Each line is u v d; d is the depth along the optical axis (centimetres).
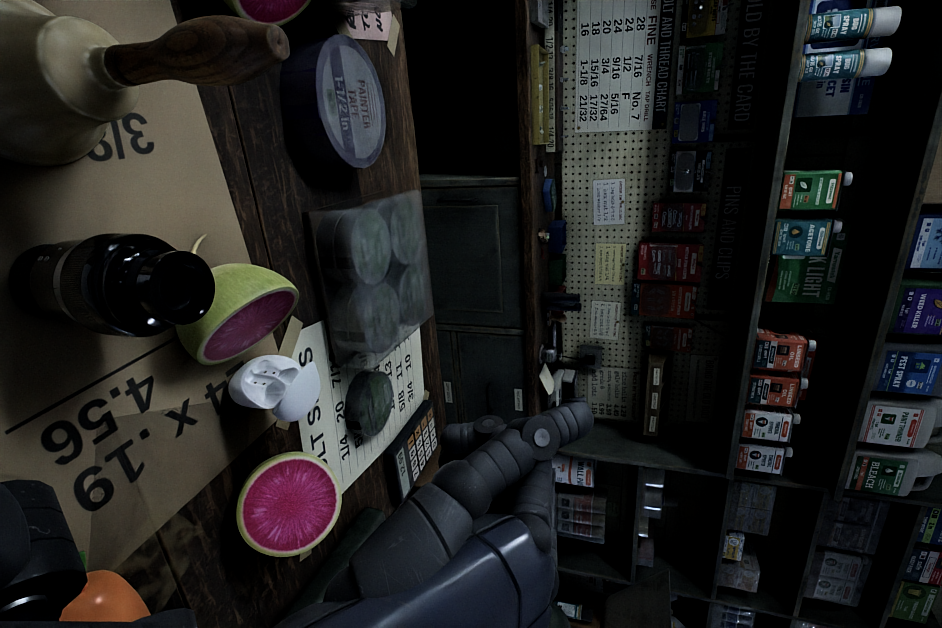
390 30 58.0
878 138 145.1
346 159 45.4
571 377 195.2
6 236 24.5
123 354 30.4
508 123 176.6
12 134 23.4
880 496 165.1
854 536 176.3
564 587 259.2
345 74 44.3
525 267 156.3
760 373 159.8
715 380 189.1
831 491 163.1
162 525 33.8
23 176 25.0
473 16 166.6
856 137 149.3
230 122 37.1
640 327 190.2
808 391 182.7
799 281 156.4
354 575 14.8
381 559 14.8
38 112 22.7
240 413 39.7
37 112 22.7
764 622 229.1
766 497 180.6
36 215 25.6
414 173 66.4
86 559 29.1
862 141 149.2
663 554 224.7
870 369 142.6
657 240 175.9
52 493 6.5
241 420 40.0
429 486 16.7
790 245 140.9
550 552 18.3
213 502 37.8
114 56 21.5
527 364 169.6
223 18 19.4
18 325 25.2
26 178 25.1
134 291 22.6
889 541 180.5
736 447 167.7
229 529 39.5
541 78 148.0
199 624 37.3
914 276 135.4
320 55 41.0
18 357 25.3
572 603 239.6
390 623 13.7
